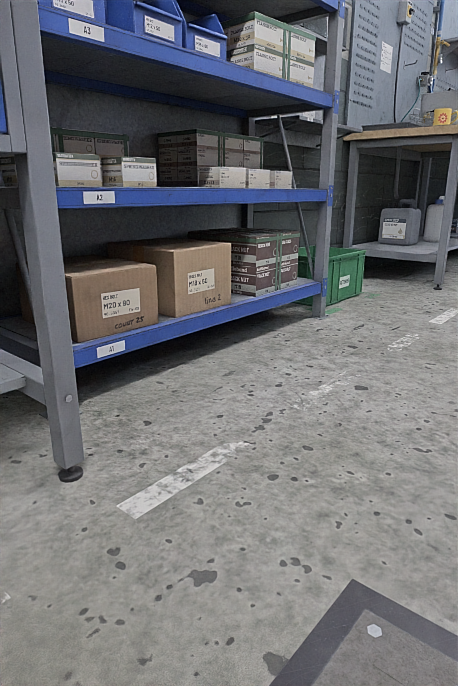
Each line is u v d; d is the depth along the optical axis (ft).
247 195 4.593
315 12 5.284
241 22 4.444
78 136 3.911
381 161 9.767
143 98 4.923
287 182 5.680
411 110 10.247
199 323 4.441
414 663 1.652
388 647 1.712
